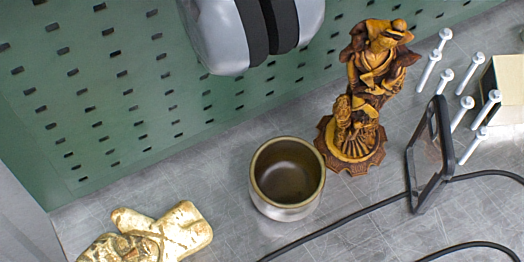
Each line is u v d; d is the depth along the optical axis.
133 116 0.788
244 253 0.909
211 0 0.525
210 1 0.526
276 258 0.907
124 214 0.892
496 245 0.912
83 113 0.731
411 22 0.923
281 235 0.917
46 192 0.849
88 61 0.656
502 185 0.945
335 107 0.814
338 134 0.887
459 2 0.940
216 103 0.858
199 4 0.528
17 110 0.670
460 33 1.018
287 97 0.943
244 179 0.941
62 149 0.776
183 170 0.944
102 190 0.933
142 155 0.886
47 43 0.604
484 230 0.924
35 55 0.611
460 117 0.910
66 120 0.728
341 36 0.861
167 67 0.731
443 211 0.932
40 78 0.643
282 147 0.908
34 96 0.663
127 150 0.854
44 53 0.614
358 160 0.934
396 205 0.933
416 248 0.915
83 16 0.596
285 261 0.906
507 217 0.931
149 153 0.891
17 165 0.760
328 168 0.947
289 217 0.884
